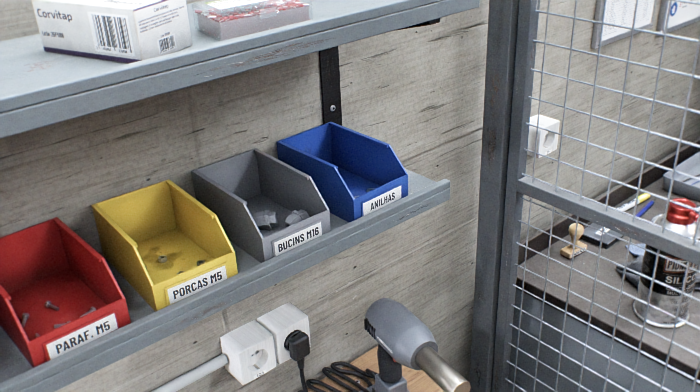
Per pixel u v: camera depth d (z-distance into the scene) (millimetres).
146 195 916
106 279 778
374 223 957
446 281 1474
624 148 1798
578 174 1687
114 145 886
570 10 1435
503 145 1284
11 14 757
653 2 1618
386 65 1148
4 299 709
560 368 1503
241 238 901
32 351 705
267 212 940
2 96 556
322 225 914
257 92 1000
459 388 991
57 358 717
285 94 1034
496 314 1477
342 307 1283
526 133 1268
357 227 935
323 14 802
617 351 1367
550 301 1452
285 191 982
